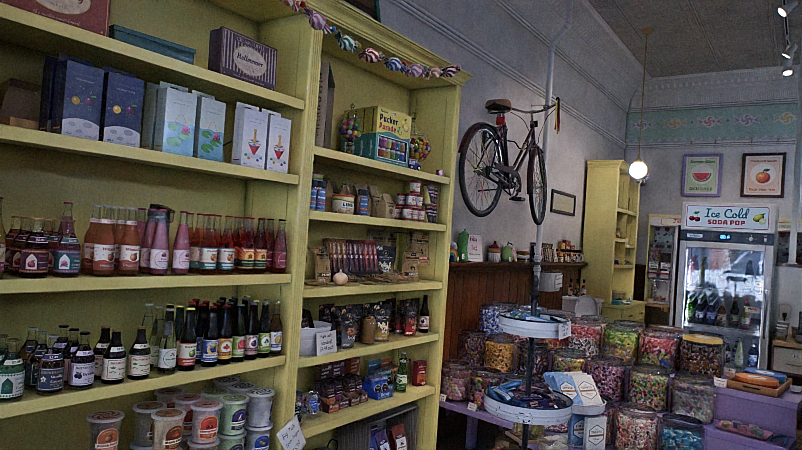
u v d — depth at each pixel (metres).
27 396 1.727
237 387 2.518
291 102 2.484
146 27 2.302
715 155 7.677
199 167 2.127
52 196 2.046
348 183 3.105
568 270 6.574
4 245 1.640
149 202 2.348
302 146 2.545
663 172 8.054
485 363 4.183
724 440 3.110
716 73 7.404
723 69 7.290
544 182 5.358
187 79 2.233
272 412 2.558
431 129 3.704
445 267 3.598
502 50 4.992
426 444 3.594
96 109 1.850
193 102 2.119
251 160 2.336
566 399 2.060
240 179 2.717
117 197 2.239
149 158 1.965
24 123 1.819
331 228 3.251
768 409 3.192
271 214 2.634
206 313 2.597
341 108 3.271
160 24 2.350
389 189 3.681
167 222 2.255
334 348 2.809
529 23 5.384
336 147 3.253
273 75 2.459
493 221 5.007
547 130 5.442
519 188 4.610
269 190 2.650
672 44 6.547
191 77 2.197
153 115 2.073
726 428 3.138
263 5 2.528
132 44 1.985
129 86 1.926
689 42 6.448
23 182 1.969
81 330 2.151
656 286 7.919
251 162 2.337
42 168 2.015
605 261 6.747
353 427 3.273
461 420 4.640
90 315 2.175
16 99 1.868
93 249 1.907
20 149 1.957
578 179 6.780
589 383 2.502
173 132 2.063
